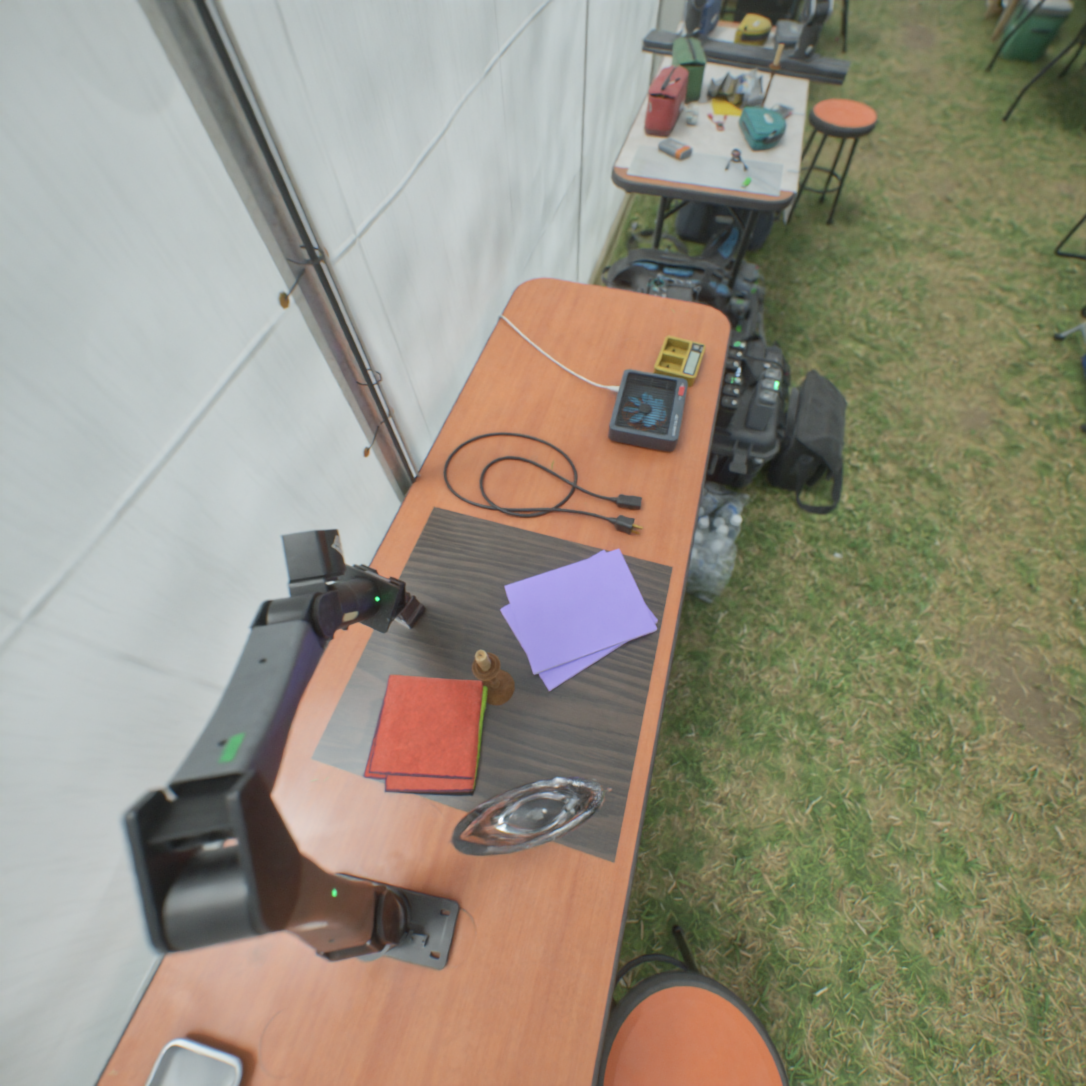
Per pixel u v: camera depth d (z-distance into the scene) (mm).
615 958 637
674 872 1301
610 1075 789
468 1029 604
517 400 1107
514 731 769
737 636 1596
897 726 1461
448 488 987
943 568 1725
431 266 914
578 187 1757
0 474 377
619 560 890
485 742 761
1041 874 1287
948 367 2203
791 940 1232
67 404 409
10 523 391
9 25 325
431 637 842
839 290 2446
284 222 565
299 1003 616
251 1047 597
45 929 506
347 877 670
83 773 503
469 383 1133
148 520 502
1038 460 1951
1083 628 1618
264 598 700
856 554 1753
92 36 367
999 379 2146
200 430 536
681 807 1374
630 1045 804
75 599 453
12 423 377
